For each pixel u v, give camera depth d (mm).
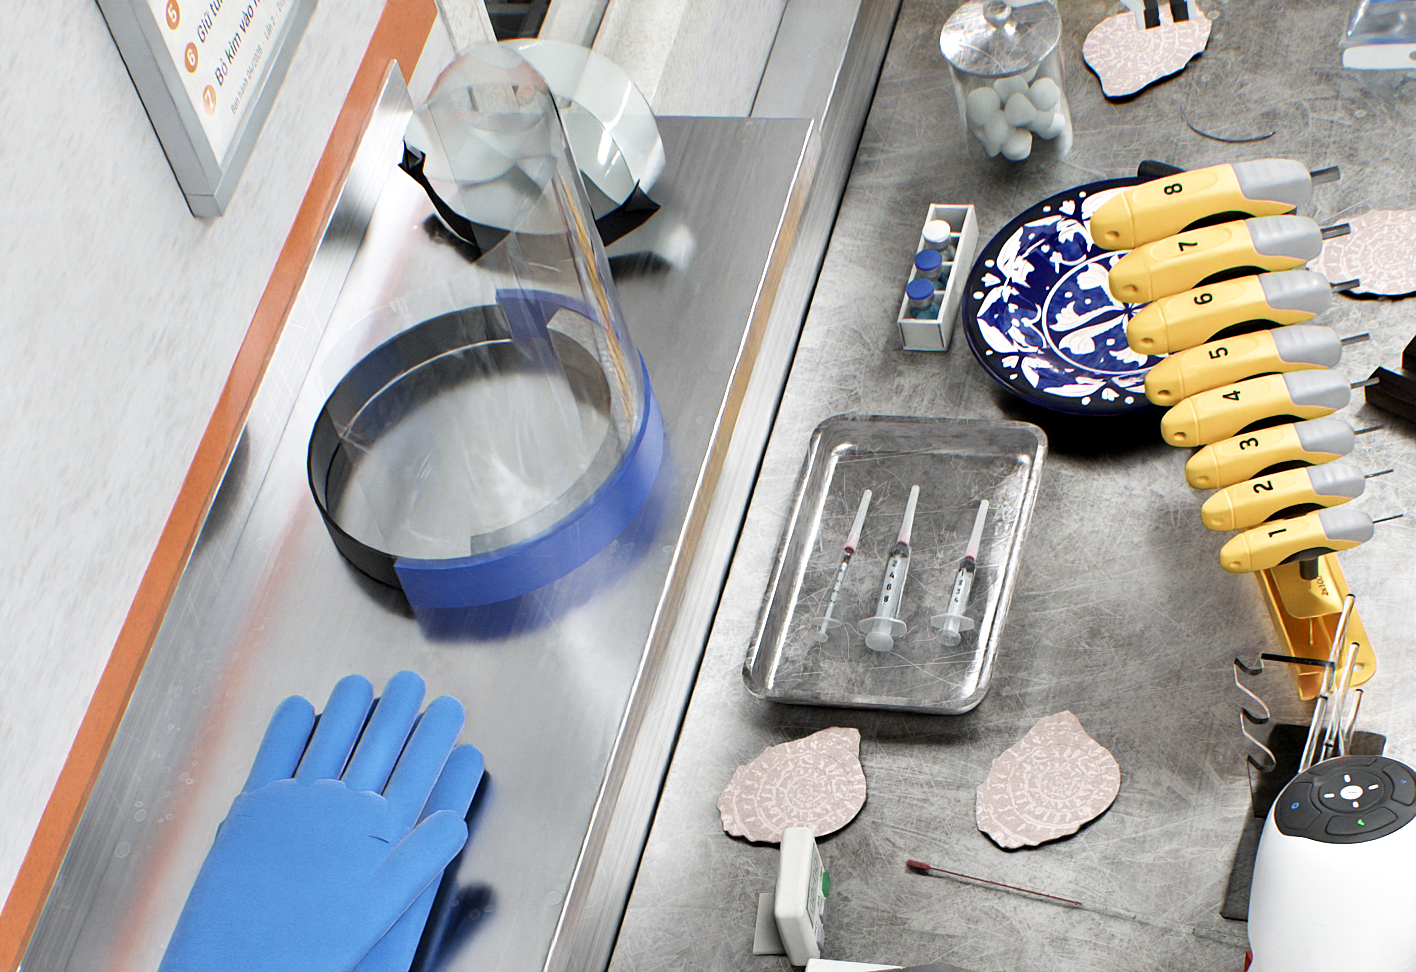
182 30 1769
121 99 1744
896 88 2834
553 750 1772
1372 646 2409
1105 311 2628
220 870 1714
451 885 1733
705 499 1873
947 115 2804
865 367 2656
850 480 2589
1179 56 2786
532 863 1732
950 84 2825
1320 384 2304
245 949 1680
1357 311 2596
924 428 2579
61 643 1729
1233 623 2444
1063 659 2453
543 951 1699
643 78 2516
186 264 1826
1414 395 2508
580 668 1801
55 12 1673
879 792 2414
